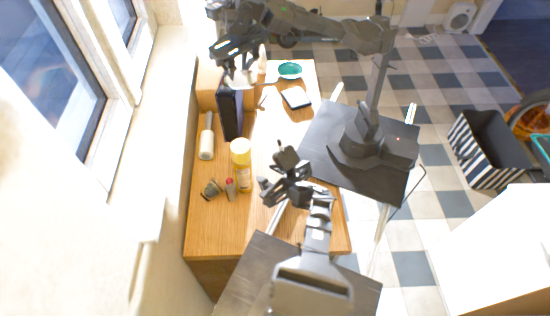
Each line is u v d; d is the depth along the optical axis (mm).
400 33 2983
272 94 1257
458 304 1463
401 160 983
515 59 2735
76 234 393
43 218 334
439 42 2892
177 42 981
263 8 587
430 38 2920
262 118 1180
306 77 1317
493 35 2950
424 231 1809
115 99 714
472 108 2389
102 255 456
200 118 1183
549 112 2186
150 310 644
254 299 780
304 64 1368
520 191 1112
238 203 969
